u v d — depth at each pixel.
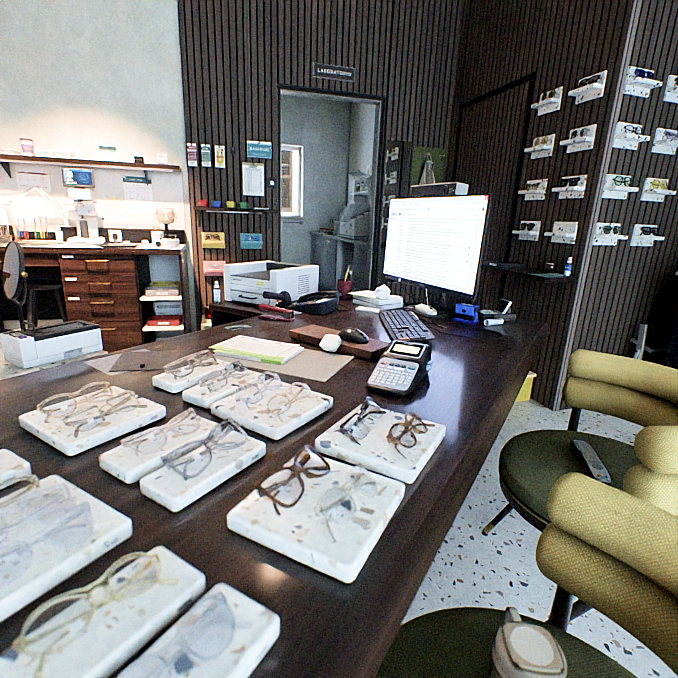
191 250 3.458
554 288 2.633
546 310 2.705
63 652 0.361
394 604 0.467
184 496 0.569
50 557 0.459
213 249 3.473
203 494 0.600
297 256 6.989
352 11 3.254
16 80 2.861
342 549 0.486
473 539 1.582
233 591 0.425
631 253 2.530
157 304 3.302
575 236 2.459
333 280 5.783
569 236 2.449
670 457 0.820
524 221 2.846
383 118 3.548
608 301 2.578
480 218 1.492
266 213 3.523
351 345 1.252
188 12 2.983
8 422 0.789
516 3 2.851
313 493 0.582
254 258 3.601
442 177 3.809
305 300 1.899
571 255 2.509
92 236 3.036
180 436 0.718
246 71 3.178
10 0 2.740
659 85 2.167
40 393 0.917
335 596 0.451
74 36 2.877
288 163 10.219
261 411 0.820
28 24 2.796
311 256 7.051
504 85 3.013
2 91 2.857
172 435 0.720
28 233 3.050
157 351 1.213
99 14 2.879
